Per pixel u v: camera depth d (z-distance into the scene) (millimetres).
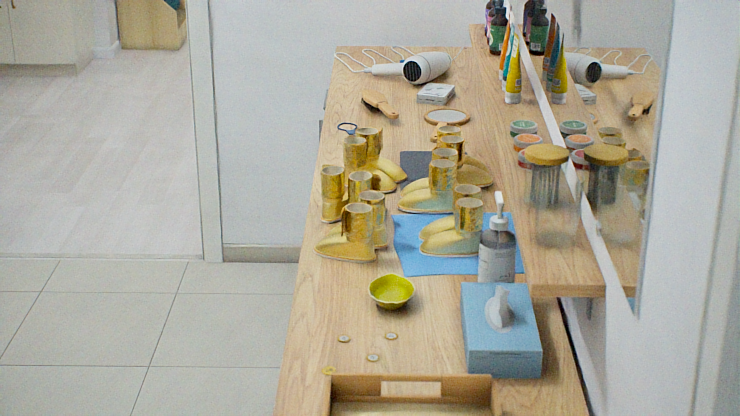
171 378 3222
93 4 6094
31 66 5880
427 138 2762
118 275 3812
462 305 1904
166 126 5185
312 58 3603
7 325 3502
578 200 1719
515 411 1682
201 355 3338
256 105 3672
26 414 3060
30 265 3881
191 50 3585
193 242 4049
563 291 1637
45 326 3497
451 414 1661
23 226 4174
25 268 3860
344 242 2130
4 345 3392
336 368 1791
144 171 4676
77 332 3462
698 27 1160
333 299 2002
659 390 1310
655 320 1332
